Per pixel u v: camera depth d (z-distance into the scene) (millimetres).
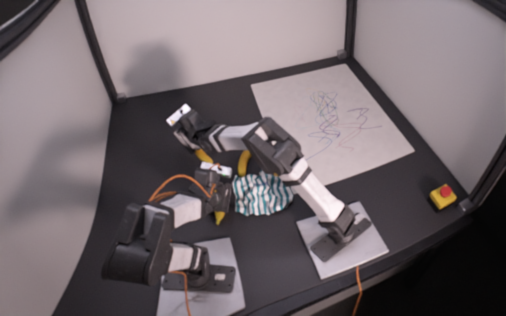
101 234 794
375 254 750
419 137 1174
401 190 963
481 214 1511
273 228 862
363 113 1319
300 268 734
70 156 800
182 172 1048
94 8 1165
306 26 1557
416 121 1204
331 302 1087
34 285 628
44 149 688
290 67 1624
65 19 973
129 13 1235
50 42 831
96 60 1227
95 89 1170
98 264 729
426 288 1278
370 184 1002
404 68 1243
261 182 987
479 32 818
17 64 654
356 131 1231
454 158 978
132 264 424
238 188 954
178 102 1391
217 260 741
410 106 1236
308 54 1638
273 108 1364
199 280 647
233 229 852
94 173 927
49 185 679
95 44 1195
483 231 1490
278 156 713
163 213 496
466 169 913
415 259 1219
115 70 1323
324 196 741
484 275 1319
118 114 1295
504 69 735
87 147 935
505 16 670
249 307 645
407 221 848
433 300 1241
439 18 988
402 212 882
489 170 759
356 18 1582
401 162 1074
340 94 1433
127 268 423
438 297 1250
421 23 1089
